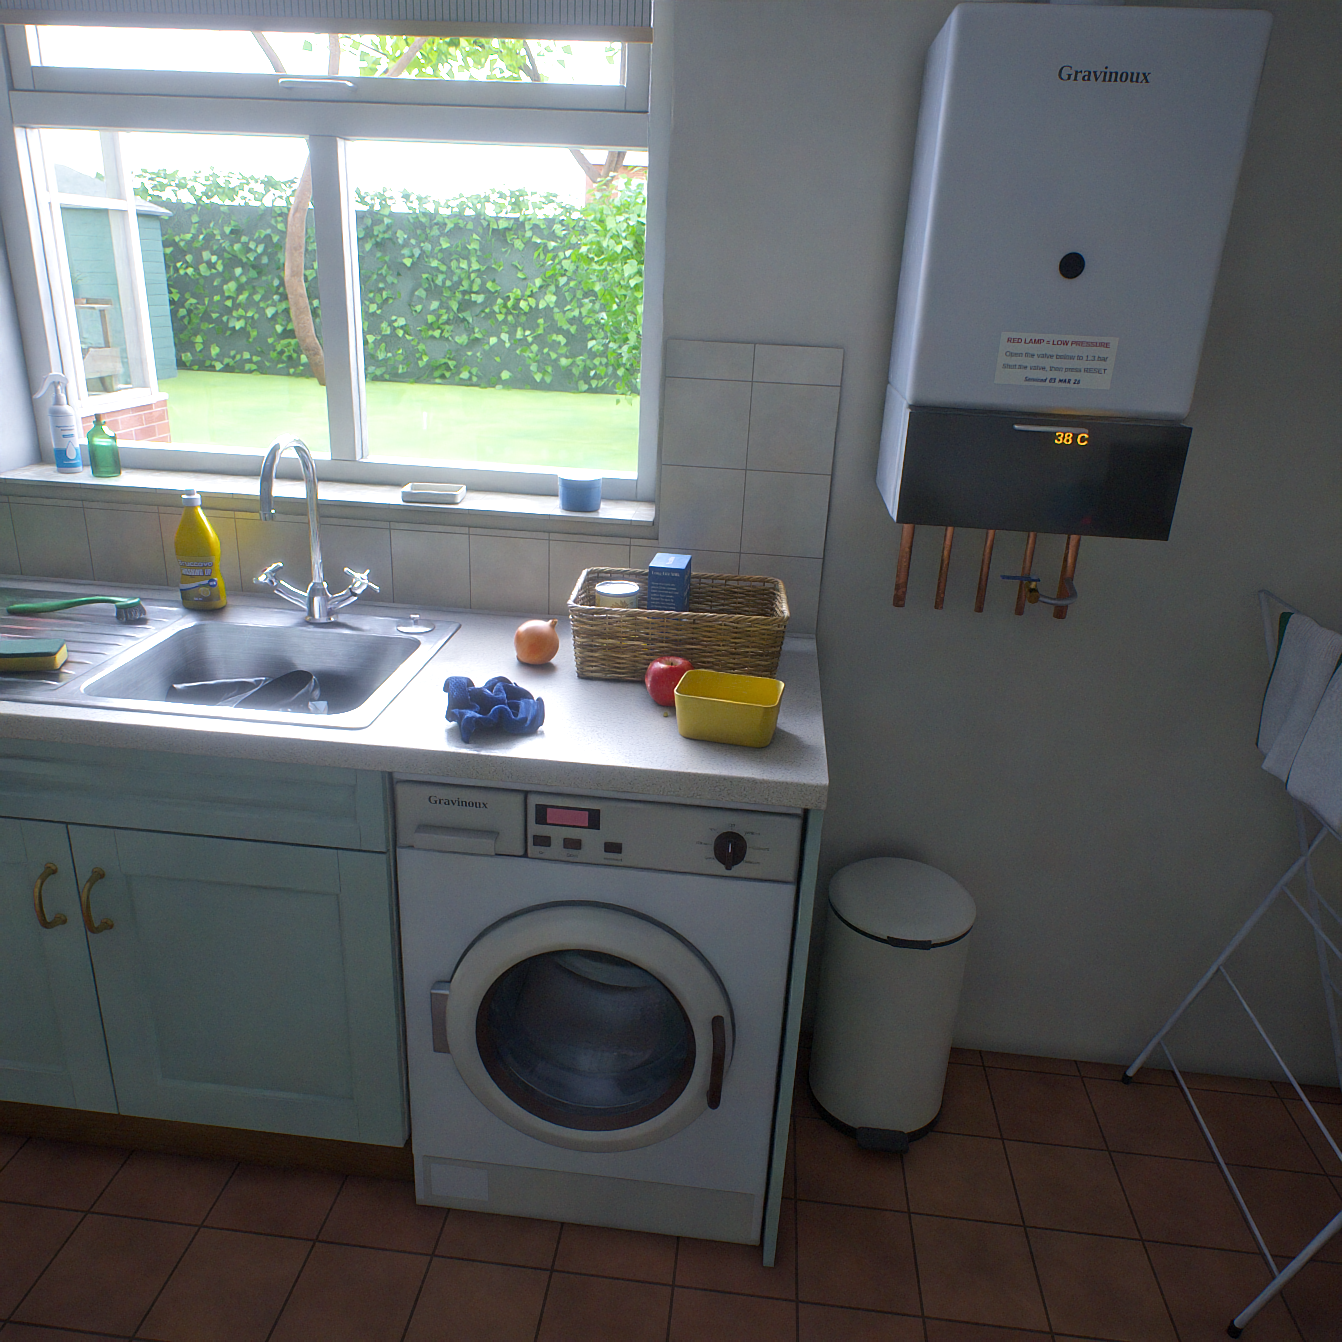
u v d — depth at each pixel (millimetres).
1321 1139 2061
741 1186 1728
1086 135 1376
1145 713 1957
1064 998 2191
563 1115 1677
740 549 1918
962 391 1504
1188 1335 1660
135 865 1602
